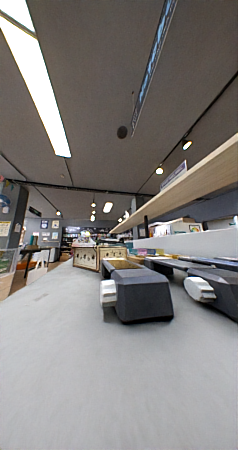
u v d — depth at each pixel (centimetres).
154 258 21.1
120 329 7.5
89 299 11.3
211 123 191.5
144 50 128.7
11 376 5.8
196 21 122.6
